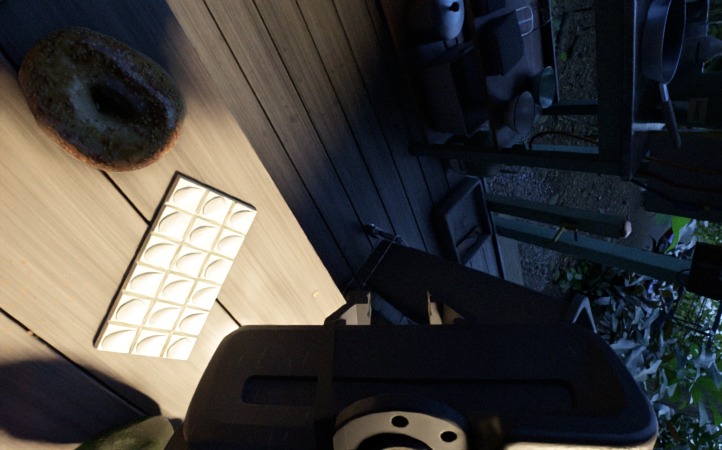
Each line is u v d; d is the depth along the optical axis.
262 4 1.025
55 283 0.234
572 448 0.105
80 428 0.261
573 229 1.539
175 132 0.236
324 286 0.389
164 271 0.273
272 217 0.331
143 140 0.222
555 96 1.319
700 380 3.848
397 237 1.296
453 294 1.031
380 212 1.522
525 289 0.917
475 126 1.362
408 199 1.621
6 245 0.213
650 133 0.946
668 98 0.811
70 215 0.232
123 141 0.215
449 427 0.118
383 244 1.366
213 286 0.301
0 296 0.216
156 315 0.273
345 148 1.332
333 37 1.199
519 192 2.682
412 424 0.119
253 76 1.056
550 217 1.647
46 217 0.224
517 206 1.766
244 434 0.127
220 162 0.289
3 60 0.195
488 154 1.228
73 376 0.252
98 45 0.200
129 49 0.216
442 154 1.407
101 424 0.271
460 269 1.078
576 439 0.105
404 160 1.549
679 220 2.718
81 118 0.201
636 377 2.908
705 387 3.834
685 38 0.884
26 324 0.228
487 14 0.996
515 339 0.161
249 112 1.072
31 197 0.217
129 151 0.218
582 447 0.104
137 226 0.260
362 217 1.462
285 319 0.365
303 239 0.358
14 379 0.229
